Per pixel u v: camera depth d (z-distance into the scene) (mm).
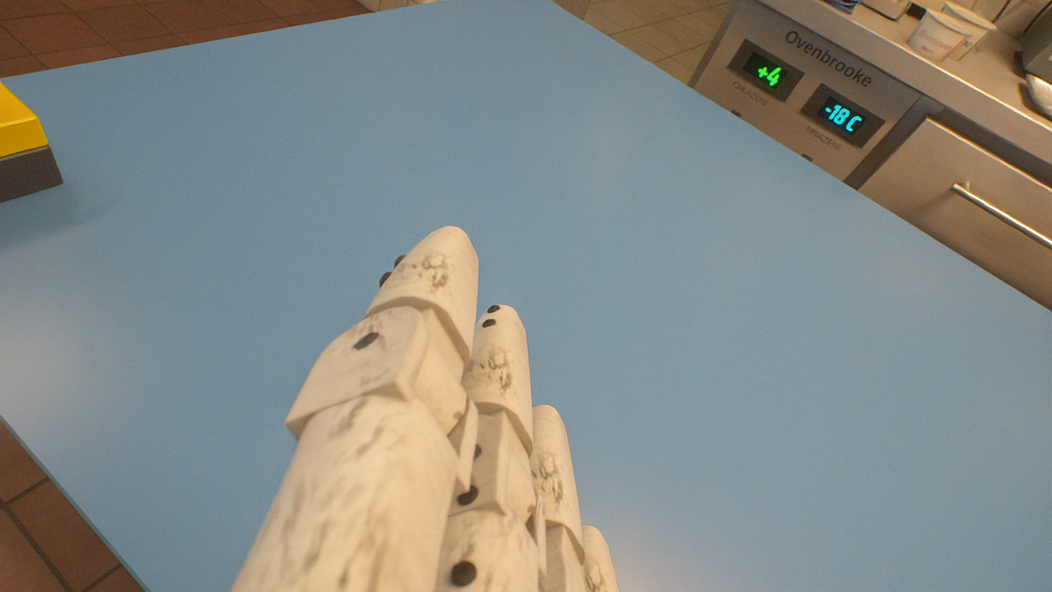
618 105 711
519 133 593
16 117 329
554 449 93
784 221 643
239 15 1990
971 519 425
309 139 481
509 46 727
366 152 493
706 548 341
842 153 941
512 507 66
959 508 428
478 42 707
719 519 357
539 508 70
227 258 374
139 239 362
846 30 834
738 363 460
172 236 372
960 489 442
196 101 468
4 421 272
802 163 768
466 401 60
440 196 484
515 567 54
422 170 500
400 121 540
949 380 536
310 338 353
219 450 292
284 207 420
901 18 953
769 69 942
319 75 549
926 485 434
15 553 827
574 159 592
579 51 787
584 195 553
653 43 3109
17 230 340
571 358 408
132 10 1812
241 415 308
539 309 431
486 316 99
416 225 451
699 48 3293
